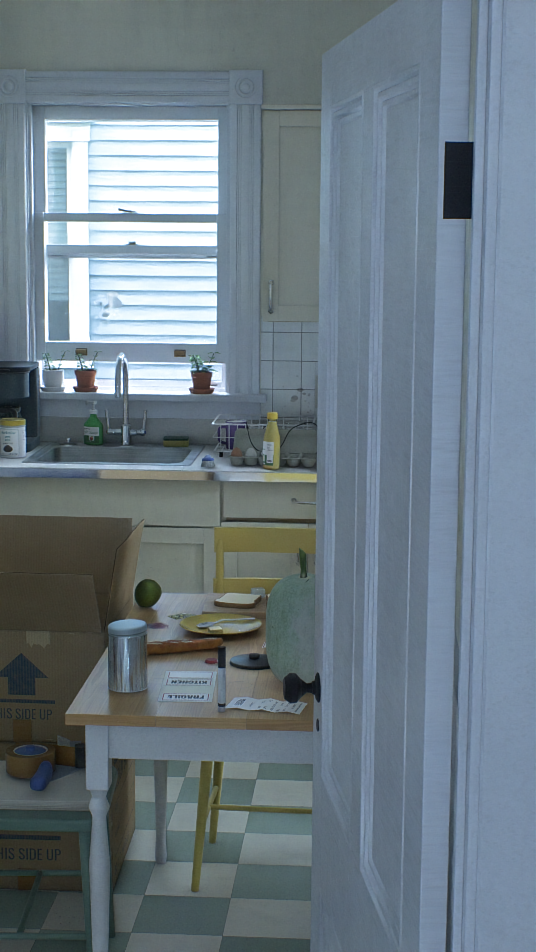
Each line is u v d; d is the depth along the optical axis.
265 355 6.104
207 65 5.954
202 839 4.251
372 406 2.330
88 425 6.097
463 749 1.884
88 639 4.157
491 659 1.796
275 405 6.131
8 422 5.745
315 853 2.958
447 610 1.948
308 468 5.594
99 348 6.193
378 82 2.239
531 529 1.770
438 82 1.856
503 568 1.779
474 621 1.810
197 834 4.248
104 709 3.357
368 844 2.426
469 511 1.840
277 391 6.122
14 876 4.268
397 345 2.186
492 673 1.799
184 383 6.294
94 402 6.090
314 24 5.905
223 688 3.335
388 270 2.247
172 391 6.183
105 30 5.958
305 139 5.664
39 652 4.173
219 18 5.924
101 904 3.430
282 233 5.721
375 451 2.338
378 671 2.355
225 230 6.090
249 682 3.562
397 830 2.218
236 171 5.987
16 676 4.190
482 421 1.774
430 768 1.978
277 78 5.945
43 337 6.200
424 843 1.992
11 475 5.578
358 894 2.478
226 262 6.079
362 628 2.420
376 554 2.351
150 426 6.160
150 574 5.655
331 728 2.825
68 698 4.187
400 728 2.189
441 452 1.916
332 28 5.903
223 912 4.146
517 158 1.708
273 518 5.607
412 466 2.027
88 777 3.382
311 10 5.898
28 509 5.639
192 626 4.011
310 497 5.566
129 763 4.558
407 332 2.116
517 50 1.691
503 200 1.716
